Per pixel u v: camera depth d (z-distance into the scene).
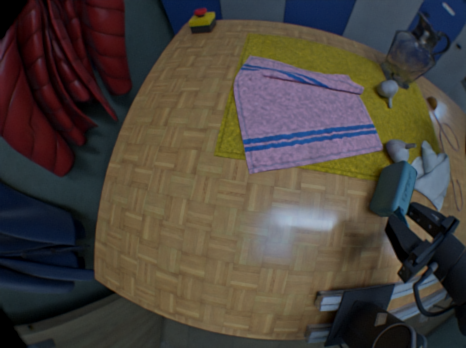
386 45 0.490
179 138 0.321
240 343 0.811
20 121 0.106
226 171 0.301
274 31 0.407
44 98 0.172
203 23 0.377
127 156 0.317
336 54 0.372
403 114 0.321
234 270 0.260
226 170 0.302
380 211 0.237
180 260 0.265
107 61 0.325
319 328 0.211
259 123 0.313
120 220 0.284
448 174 0.235
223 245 0.271
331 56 0.369
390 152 0.275
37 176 0.249
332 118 0.313
